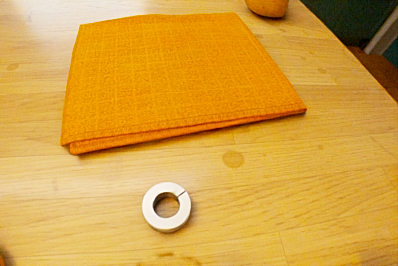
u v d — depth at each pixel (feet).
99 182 0.565
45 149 0.605
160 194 0.531
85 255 0.454
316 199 0.587
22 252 0.440
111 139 0.610
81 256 0.452
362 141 0.735
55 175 0.561
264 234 0.521
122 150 0.631
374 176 0.648
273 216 0.550
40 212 0.498
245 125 0.729
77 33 0.926
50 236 0.468
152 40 0.913
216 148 0.664
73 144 0.589
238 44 0.951
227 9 1.282
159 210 0.537
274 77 0.829
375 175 0.651
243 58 0.890
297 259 0.487
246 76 0.821
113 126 0.622
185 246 0.490
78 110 0.649
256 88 0.782
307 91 0.872
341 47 1.155
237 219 0.540
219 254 0.485
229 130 0.710
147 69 0.793
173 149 0.649
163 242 0.491
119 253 0.466
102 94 0.689
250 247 0.500
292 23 1.264
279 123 0.749
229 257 0.483
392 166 0.678
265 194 0.587
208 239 0.505
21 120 0.659
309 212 0.562
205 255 0.482
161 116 0.659
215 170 0.619
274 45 1.068
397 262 0.493
